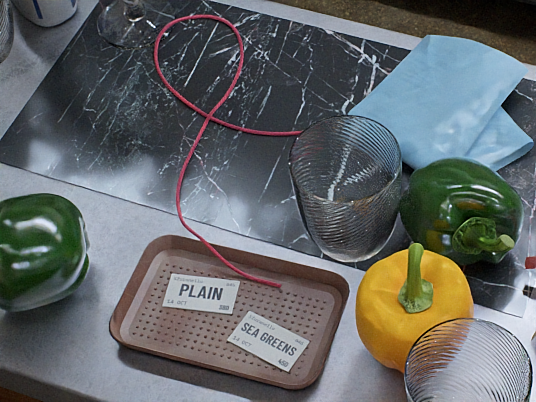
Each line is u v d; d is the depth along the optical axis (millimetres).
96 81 1143
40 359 973
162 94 1130
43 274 951
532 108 1099
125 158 1087
